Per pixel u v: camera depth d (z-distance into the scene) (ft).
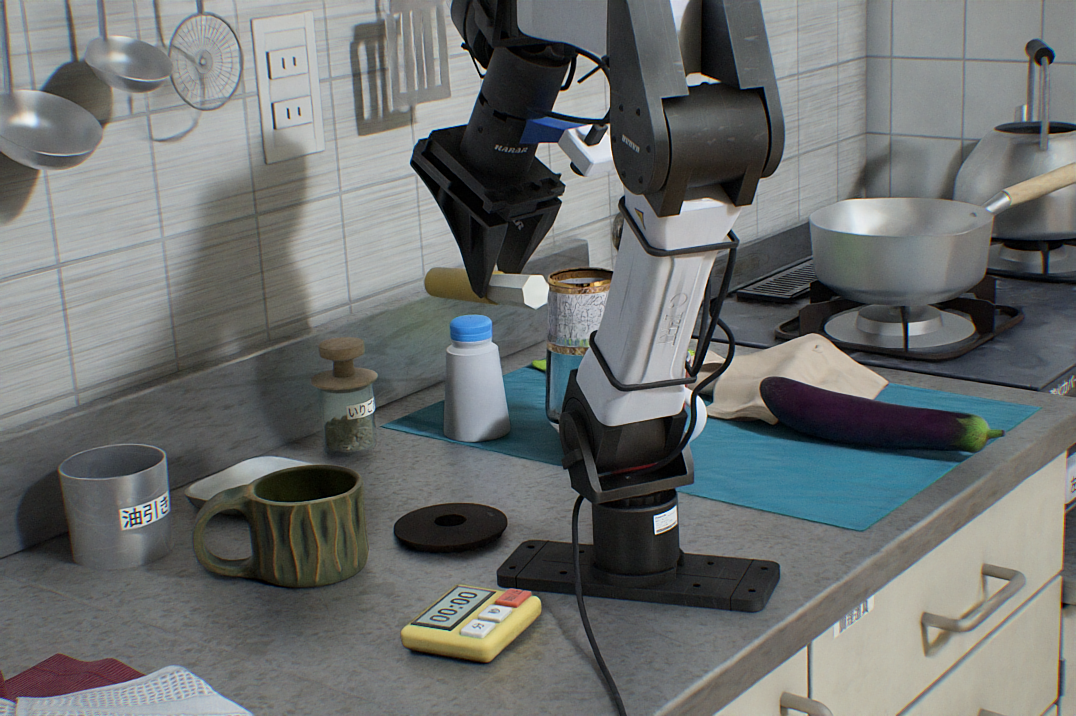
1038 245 6.964
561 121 4.294
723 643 3.839
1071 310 6.327
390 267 5.609
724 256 7.173
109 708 3.508
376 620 4.041
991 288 6.326
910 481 4.723
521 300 4.459
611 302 3.870
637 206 3.596
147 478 4.386
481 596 3.987
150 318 4.856
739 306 6.604
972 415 4.798
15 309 4.501
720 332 6.272
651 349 3.821
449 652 3.811
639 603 4.060
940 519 4.532
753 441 5.093
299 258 5.280
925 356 5.790
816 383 5.436
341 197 5.386
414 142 5.615
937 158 7.873
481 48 4.386
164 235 4.854
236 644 3.956
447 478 4.926
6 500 4.495
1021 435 5.041
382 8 5.413
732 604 3.989
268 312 5.209
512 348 6.085
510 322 6.055
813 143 7.686
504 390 5.254
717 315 3.796
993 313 5.976
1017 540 5.184
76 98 4.558
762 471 4.850
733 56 3.468
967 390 5.463
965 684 5.019
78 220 4.617
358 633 3.979
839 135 7.864
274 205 5.167
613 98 3.522
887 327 6.083
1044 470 5.278
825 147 7.777
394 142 5.541
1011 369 5.684
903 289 5.878
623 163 3.527
